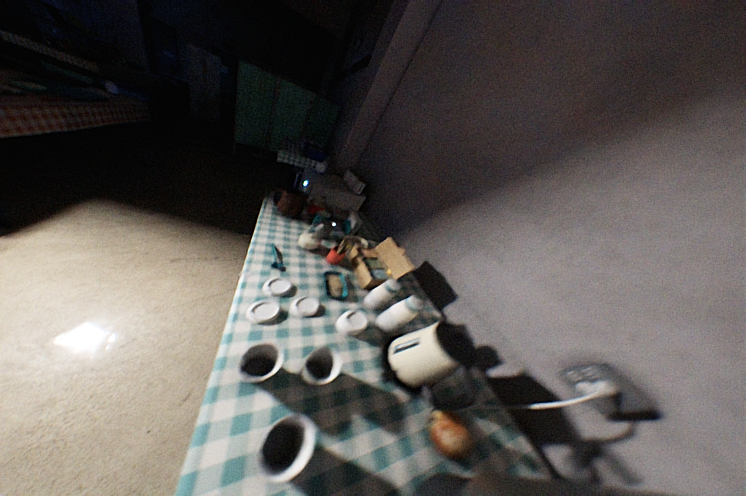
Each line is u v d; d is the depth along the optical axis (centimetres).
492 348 68.2
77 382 72.7
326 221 98.2
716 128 40.6
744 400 33.6
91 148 203.6
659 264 43.2
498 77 87.2
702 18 44.7
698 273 39.2
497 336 67.6
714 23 43.2
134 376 79.2
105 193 157.6
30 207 123.9
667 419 39.0
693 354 38.1
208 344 97.5
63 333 82.1
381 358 54.9
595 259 51.6
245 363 41.6
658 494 19.6
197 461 30.1
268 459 32.5
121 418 69.5
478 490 28.1
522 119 74.7
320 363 47.9
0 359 70.6
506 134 78.9
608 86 55.9
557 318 55.6
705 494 34.8
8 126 95.7
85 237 120.6
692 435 36.7
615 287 47.8
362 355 54.3
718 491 33.9
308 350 50.1
